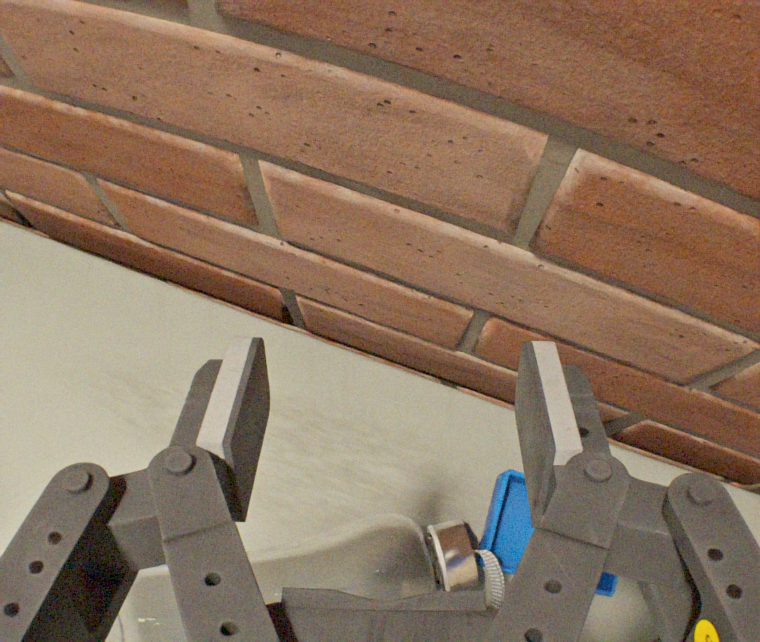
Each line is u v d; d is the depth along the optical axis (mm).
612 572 127
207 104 266
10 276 481
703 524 113
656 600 123
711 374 344
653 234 240
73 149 357
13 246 488
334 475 452
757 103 162
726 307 267
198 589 98
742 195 204
